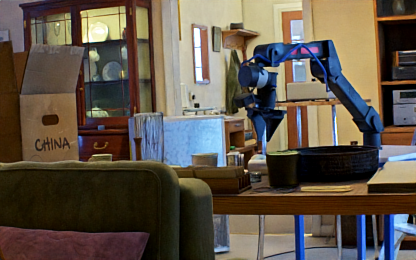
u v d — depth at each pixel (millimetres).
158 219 1456
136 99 4880
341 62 4685
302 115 9440
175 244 1477
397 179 1664
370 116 2356
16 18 5584
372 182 1641
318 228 4785
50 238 1430
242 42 9555
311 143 4778
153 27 5155
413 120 4193
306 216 5617
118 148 4804
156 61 5161
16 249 1421
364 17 4611
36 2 5106
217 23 8731
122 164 1514
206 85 8318
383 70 4396
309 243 4599
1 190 1578
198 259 1523
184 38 7748
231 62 8896
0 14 5640
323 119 4750
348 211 1618
